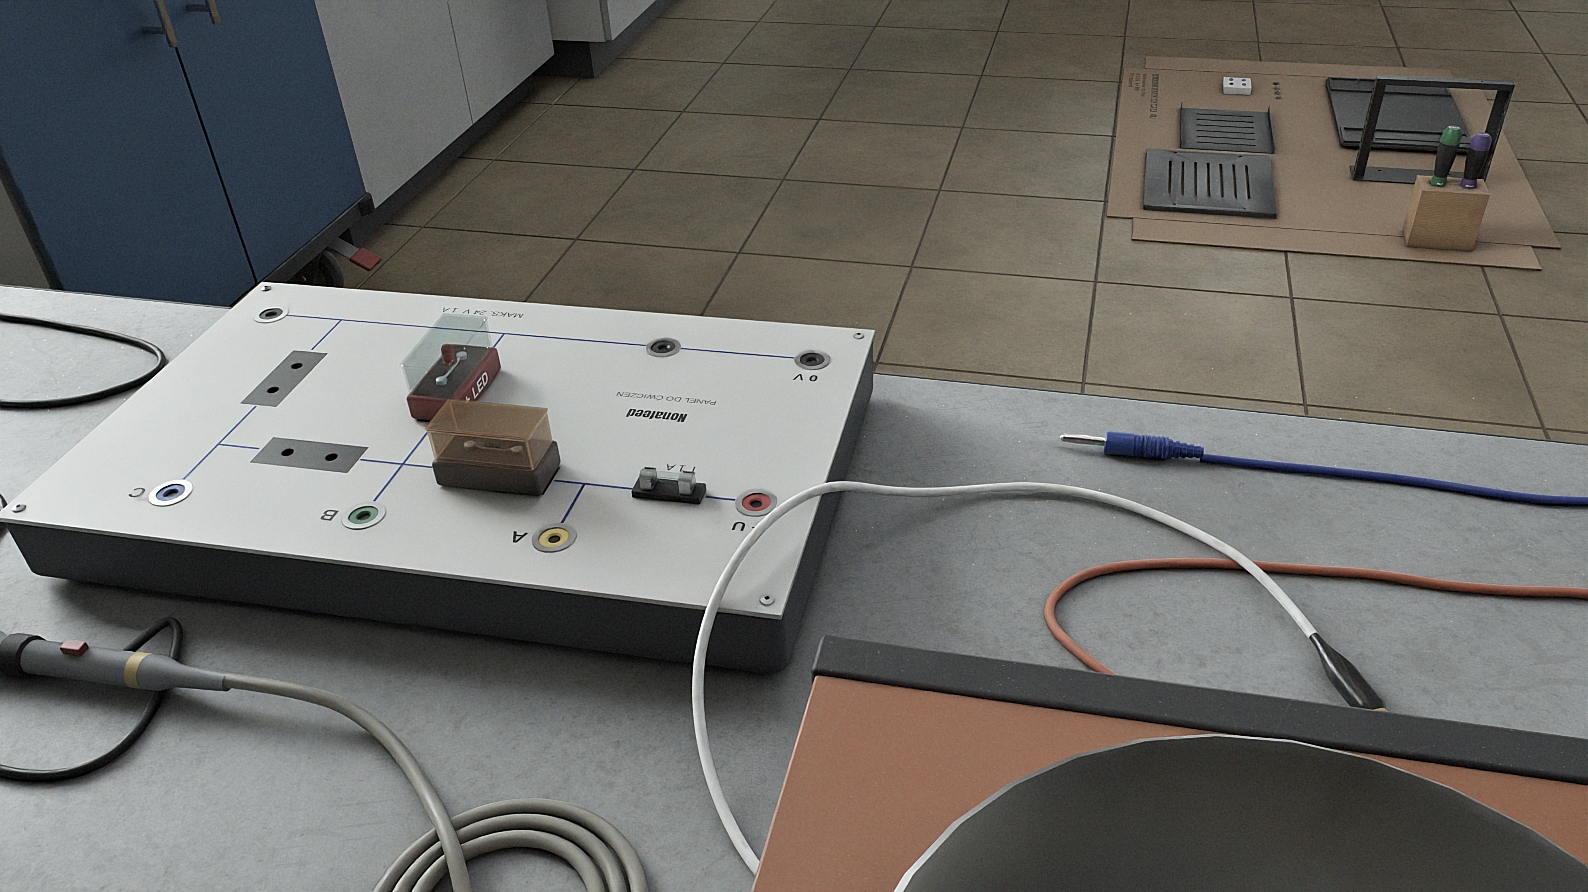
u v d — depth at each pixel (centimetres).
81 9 154.1
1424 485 49.6
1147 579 46.1
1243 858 17.9
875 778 20.7
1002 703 21.9
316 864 37.5
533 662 43.9
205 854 37.9
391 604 44.3
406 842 38.0
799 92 300.2
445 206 256.8
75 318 65.0
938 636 44.1
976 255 230.7
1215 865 18.0
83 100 156.0
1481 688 41.3
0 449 55.6
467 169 270.9
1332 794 17.5
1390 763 20.6
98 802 39.7
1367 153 247.1
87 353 62.1
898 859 19.5
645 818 38.4
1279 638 43.4
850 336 54.1
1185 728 21.3
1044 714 21.7
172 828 38.7
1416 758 20.6
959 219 242.7
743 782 39.3
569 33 305.4
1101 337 206.2
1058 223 239.8
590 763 40.2
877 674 22.5
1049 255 229.6
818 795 20.5
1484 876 16.6
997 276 224.0
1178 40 319.3
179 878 37.3
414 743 41.1
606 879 36.3
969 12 343.7
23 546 46.9
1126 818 17.7
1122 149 265.4
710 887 36.3
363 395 51.8
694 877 36.6
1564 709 40.4
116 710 42.8
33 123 149.2
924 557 47.5
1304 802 17.6
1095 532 48.3
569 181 263.9
